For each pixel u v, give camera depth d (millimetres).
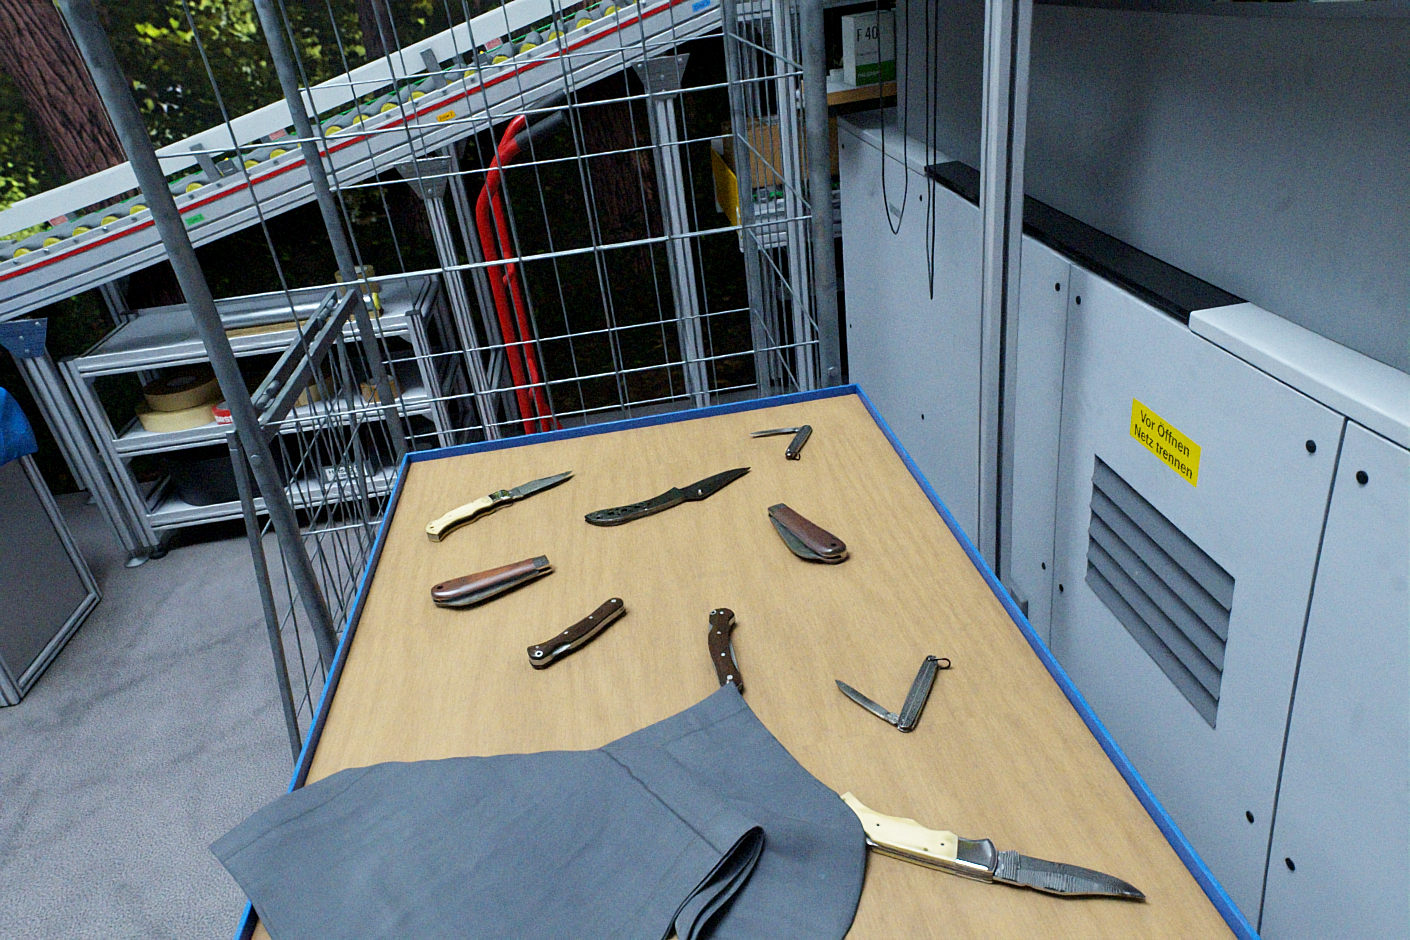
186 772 2132
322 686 2330
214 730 2241
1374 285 887
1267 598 1005
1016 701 728
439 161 2536
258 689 2352
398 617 920
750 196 1937
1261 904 1131
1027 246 1425
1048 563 1534
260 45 2917
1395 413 812
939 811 648
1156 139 1174
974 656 776
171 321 2996
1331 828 981
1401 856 903
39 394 3198
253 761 2133
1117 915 573
